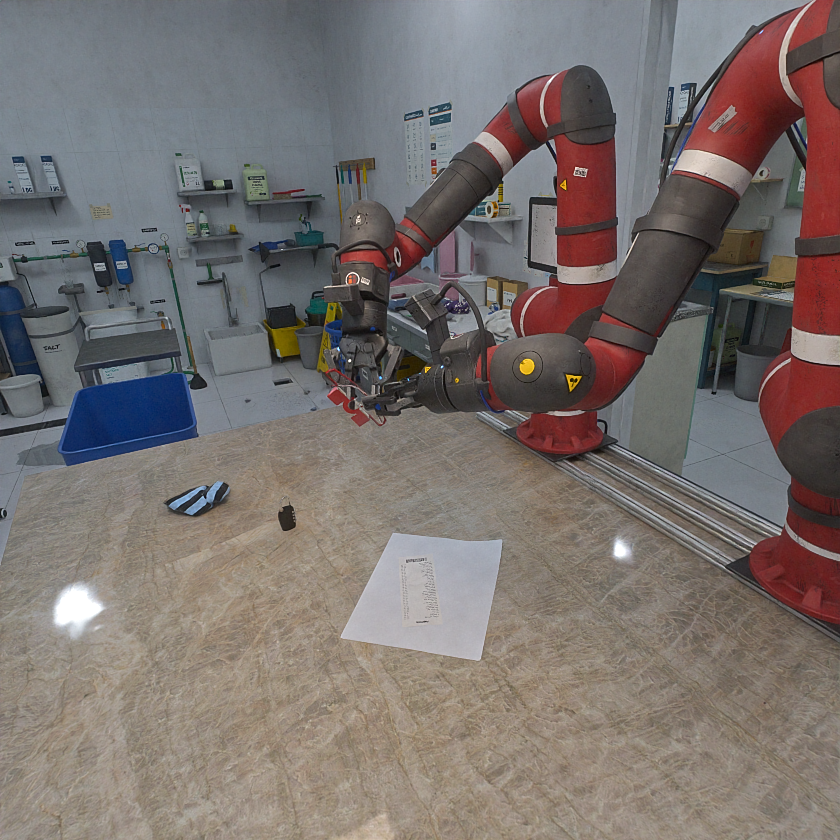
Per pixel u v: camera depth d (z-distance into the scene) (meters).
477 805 0.629
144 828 0.623
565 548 1.043
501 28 2.592
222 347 4.837
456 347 0.722
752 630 0.843
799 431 0.628
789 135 0.711
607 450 1.374
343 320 0.931
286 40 4.695
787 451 0.654
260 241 5.136
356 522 1.152
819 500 0.817
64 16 4.078
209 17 4.429
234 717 0.746
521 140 1.050
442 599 0.932
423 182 3.617
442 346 0.743
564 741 0.694
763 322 4.008
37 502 1.283
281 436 1.553
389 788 0.651
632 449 2.776
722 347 3.899
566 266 1.022
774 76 0.571
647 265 0.706
